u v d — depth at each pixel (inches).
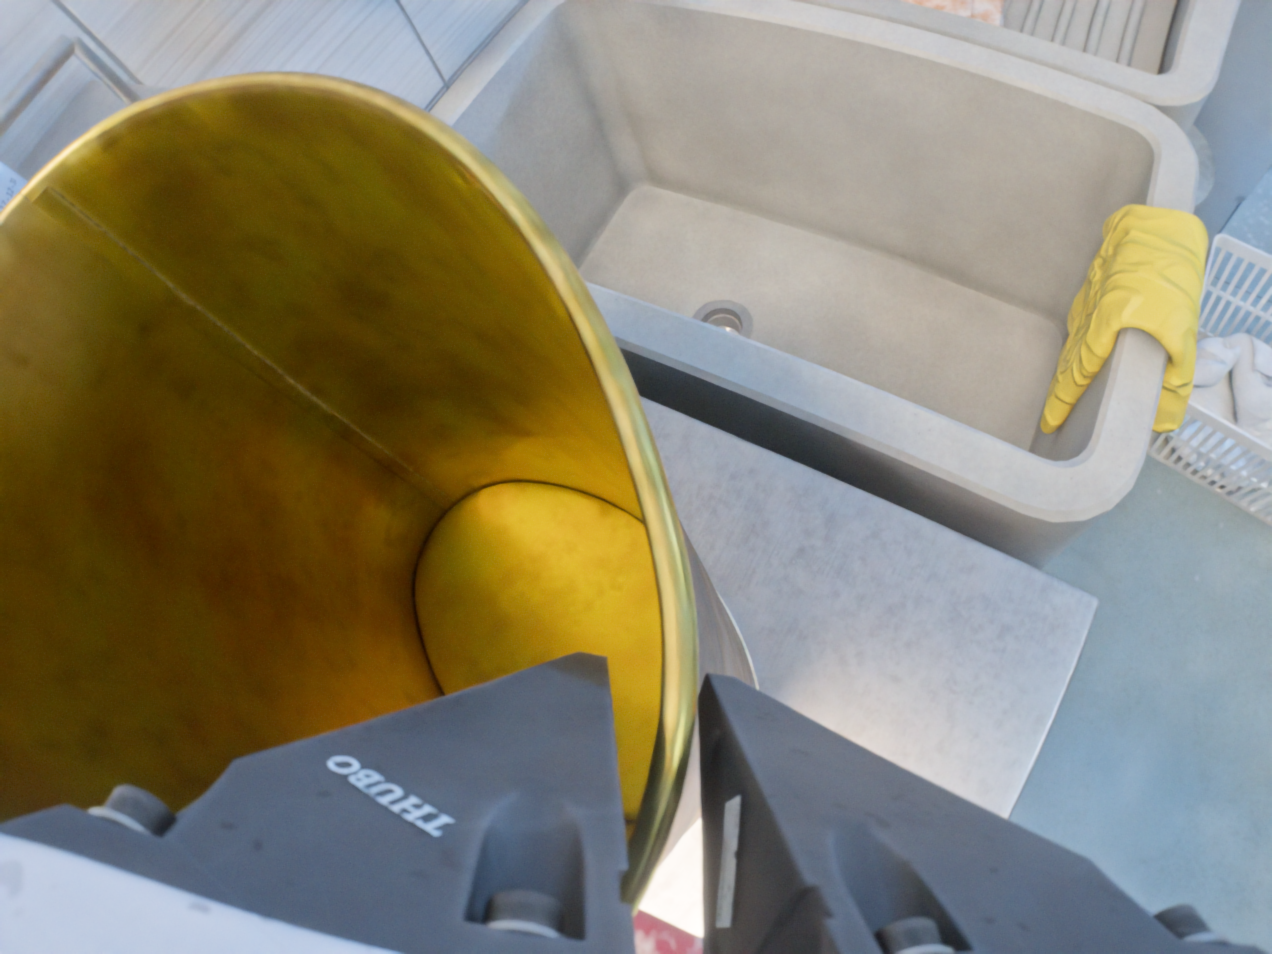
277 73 5.90
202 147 7.31
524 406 12.44
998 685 13.44
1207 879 36.23
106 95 12.48
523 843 2.13
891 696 13.92
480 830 2.01
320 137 6.62
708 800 3.42
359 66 19.98
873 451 16.01
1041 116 18.75
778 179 28.98
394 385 12.95
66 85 12.85
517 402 12.41
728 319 31.80
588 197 31.60
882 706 13.90
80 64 12.90
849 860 2.27
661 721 3.24
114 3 12.92
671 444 16.85
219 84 6.24
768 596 15.20
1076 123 18.15
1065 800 40.70
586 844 2.06
